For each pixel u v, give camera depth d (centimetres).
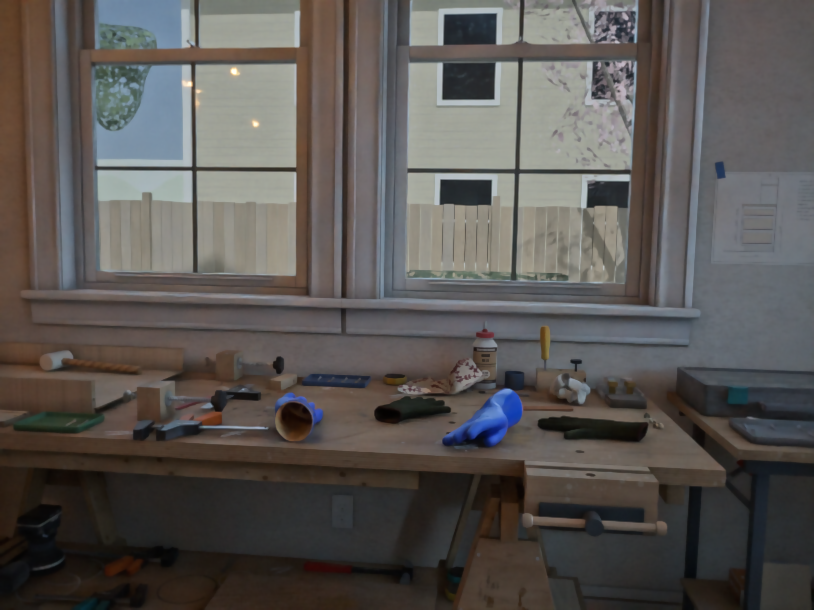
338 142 217.3
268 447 148.7
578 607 185.9
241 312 226.5
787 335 209.8
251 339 228.6
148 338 232.6
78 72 235.0
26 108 227.5
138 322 231.2
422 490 227.0
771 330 210.2
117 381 203.9
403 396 199.3
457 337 220.2
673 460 144.4
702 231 209.7
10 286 236.3
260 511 233.9
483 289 226.9
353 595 190.2
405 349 223.2
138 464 158.9
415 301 217.1
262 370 229.2
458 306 215.0
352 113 215.9
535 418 177.0
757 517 159.9
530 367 219.3
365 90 215.5
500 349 219.8
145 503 238.3
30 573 200.7
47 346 227.0
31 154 228.9
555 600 189.4
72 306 232.8
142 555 210.0
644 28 217.1
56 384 171.9
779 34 202.2
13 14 227.2
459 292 227.3
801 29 201.4
